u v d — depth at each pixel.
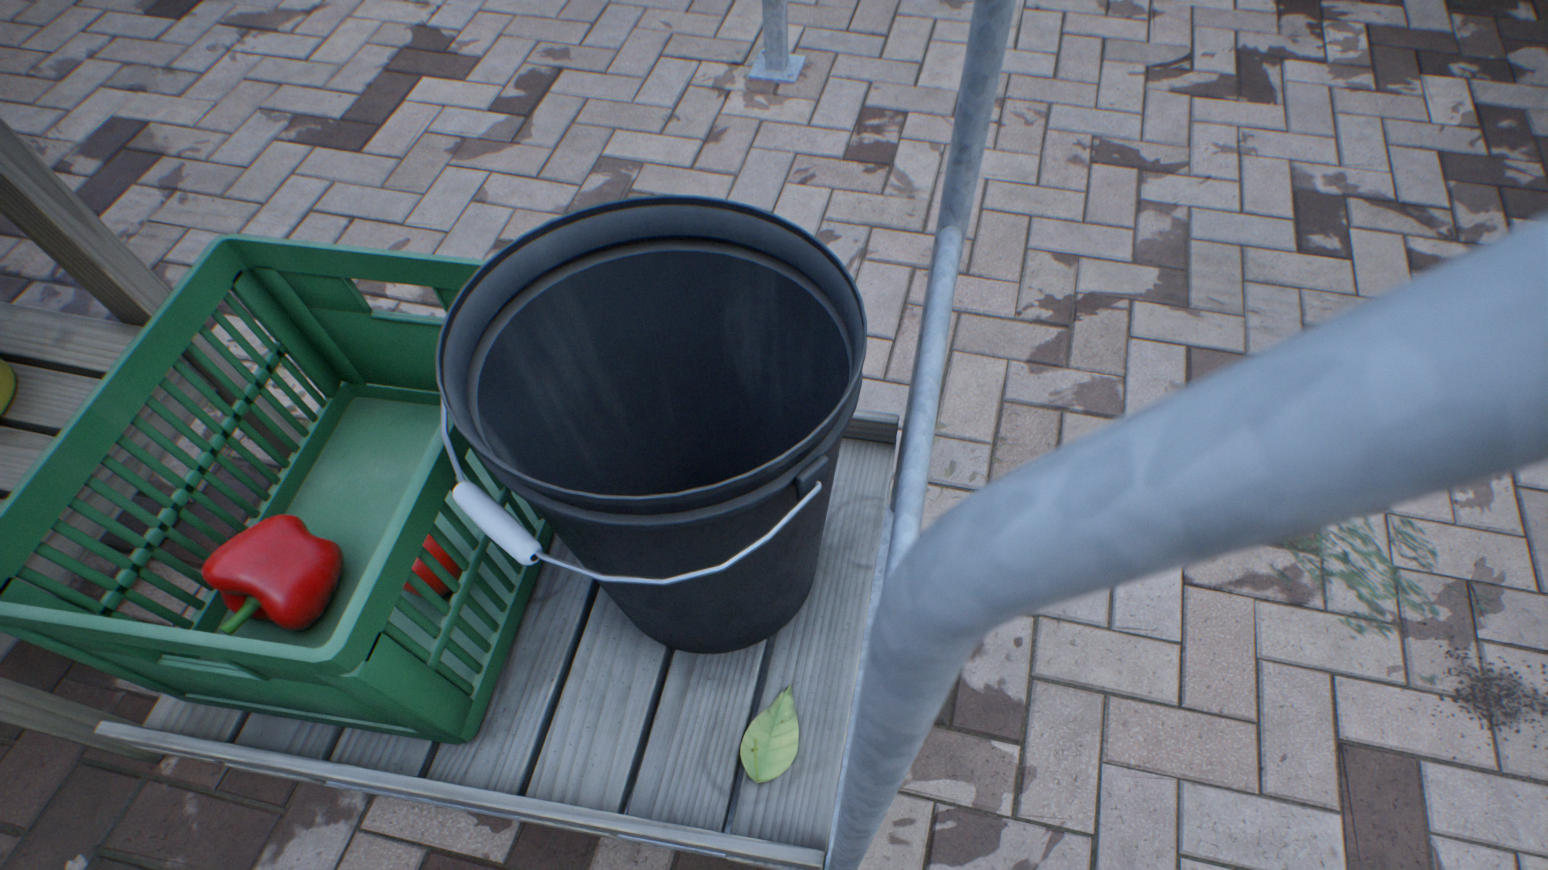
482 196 1.269
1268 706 0.844
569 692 0.554
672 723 0.543
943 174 1.288
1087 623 0.898
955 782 0.808
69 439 0.446
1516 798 0.797
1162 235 1.214
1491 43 1.466
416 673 0.448
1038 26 1.504
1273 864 0.767
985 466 1.001
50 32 1.516
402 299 1.158
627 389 0.521
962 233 0.455
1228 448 0.074
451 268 0.516
